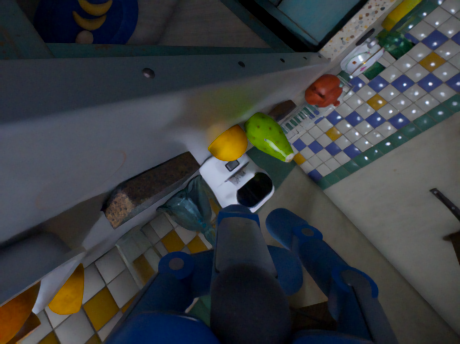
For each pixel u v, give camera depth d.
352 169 1.037
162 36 0.730
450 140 0.838
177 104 0.142
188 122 0.183
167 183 0.213
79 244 0.268
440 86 0.820
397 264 1.020
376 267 0.964
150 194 0.197
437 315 0.961
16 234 0.136
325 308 0.584
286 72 0.282
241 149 0.316
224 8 0.590
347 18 0.500
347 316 0.092
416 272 0.986
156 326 0.050
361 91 0.955
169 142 0.191
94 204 0.189
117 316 0.450
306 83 0.504
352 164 1.033
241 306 0.052
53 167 0.106
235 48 0.340
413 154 0.907
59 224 0.171
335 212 1.075
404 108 0.890
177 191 0.495
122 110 0.107
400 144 0.919
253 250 0.070
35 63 0.096
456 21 0.765
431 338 0.856
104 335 0.424
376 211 1.023
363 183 1.029
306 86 0.552
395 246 1.010
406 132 0.901
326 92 0.568
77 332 0.410
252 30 0.561
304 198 1.024
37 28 0.457
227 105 0.220
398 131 0.915
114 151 0.135
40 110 0.083
